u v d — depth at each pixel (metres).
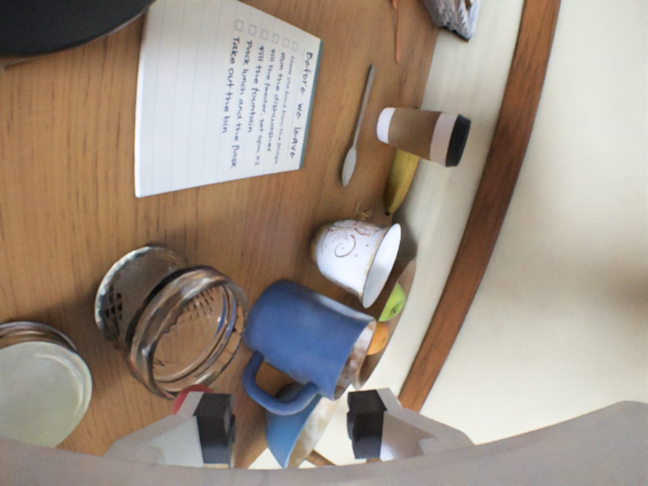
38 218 0.103
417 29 0.396
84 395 0.127
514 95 0.450
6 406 0.091
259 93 0.188
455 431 0.073
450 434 0.072
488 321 0.561
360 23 0.265
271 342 0.257
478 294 0.561
